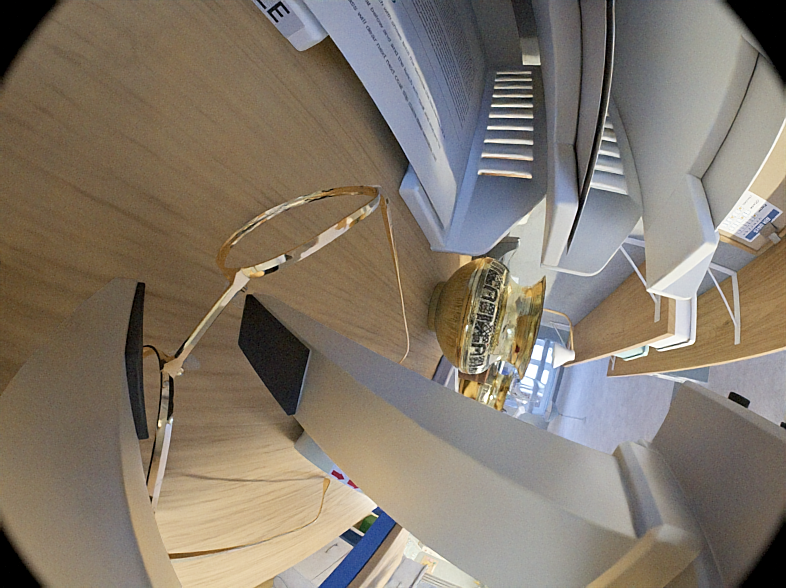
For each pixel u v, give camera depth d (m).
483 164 0.213
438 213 0.172
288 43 0.060
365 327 0.150
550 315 1.371
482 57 0.216
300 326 0.052
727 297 0.324
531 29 0.187
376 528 0.335
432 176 0.152
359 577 0.243
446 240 0.204
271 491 0.101
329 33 0.057
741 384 0.453
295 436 0.113
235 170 0.065
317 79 0.077
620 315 0.679
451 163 0.177
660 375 0.751
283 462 0.107
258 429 0.092
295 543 0.121
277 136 0.073
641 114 0.111
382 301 0.162
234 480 0.081
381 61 0.084
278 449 0.103
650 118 0.098
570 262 0.159
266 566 0.097
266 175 0.075
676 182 0.084
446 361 0.315
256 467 0.092
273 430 0.099
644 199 0.135
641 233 0.452
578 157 0.102
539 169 0.187
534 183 0.186
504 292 0.193
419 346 0.238
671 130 0.075
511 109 0.219
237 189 0.067
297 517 0.121
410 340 0.215
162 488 0.052
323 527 0.150
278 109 0.069
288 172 0.082
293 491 0.116
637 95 0.107
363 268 0.137
